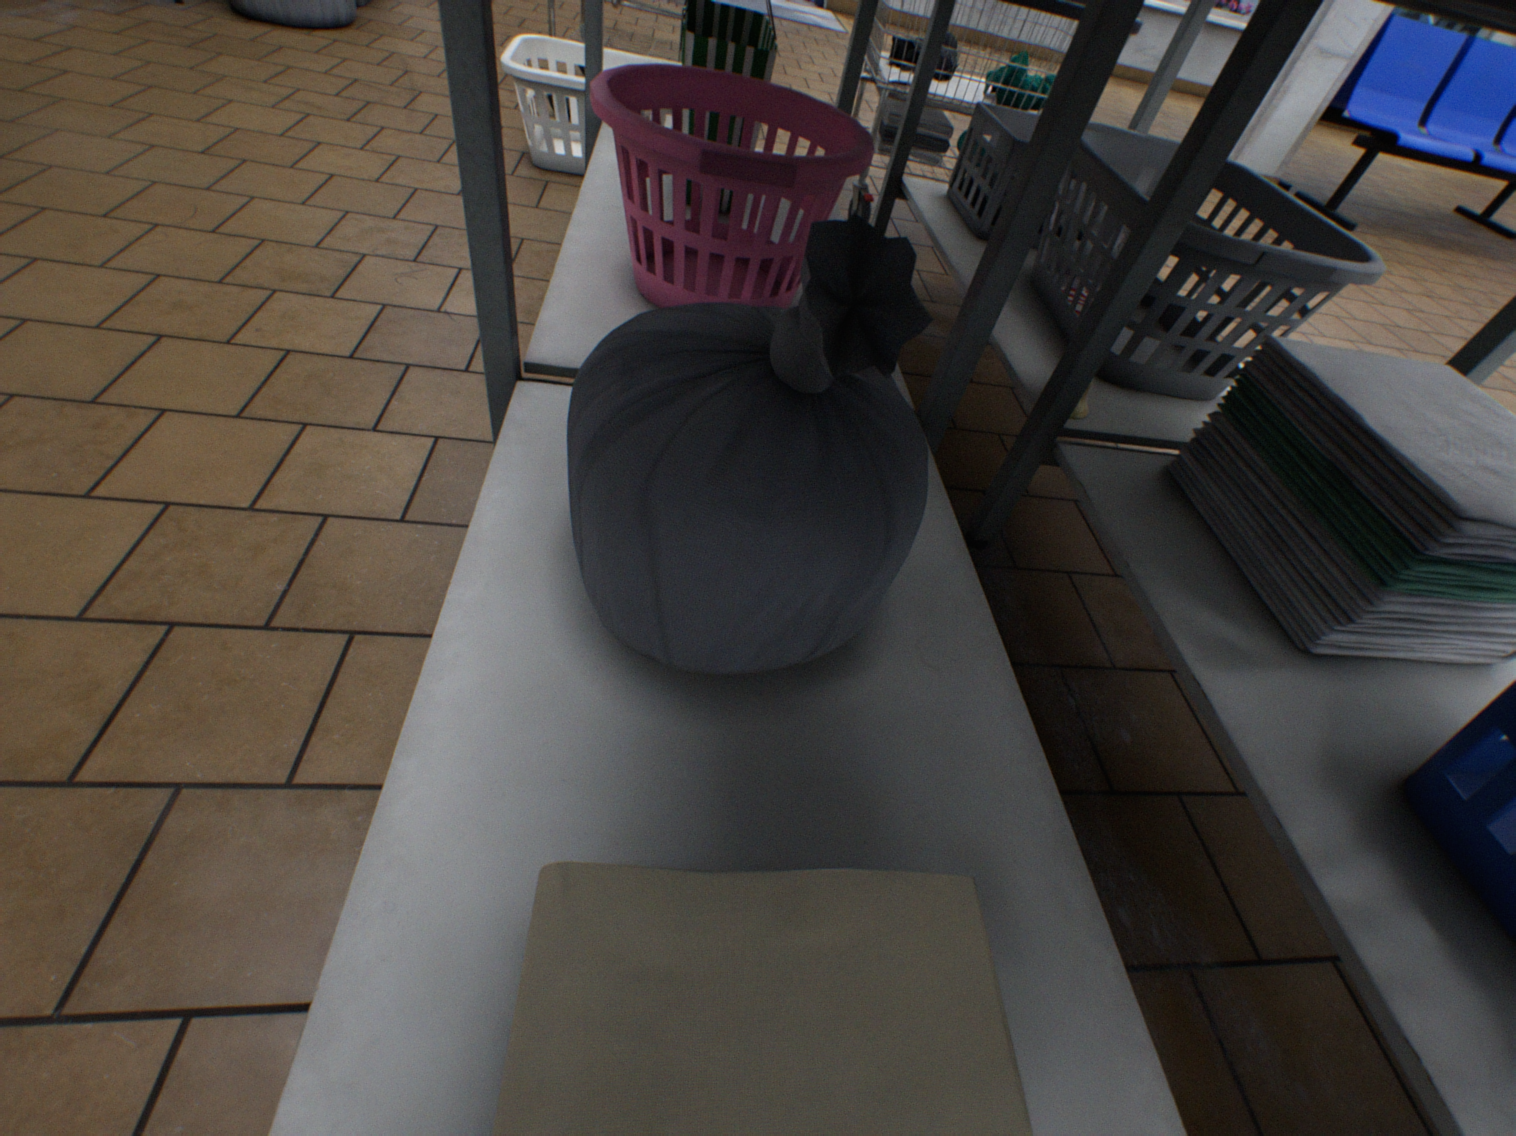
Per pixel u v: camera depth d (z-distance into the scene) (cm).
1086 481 98.6
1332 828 65.1
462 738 55.0
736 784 56.8
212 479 99.7
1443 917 60.8
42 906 62.1
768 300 107.6
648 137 85.3
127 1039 57.1
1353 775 70.1
